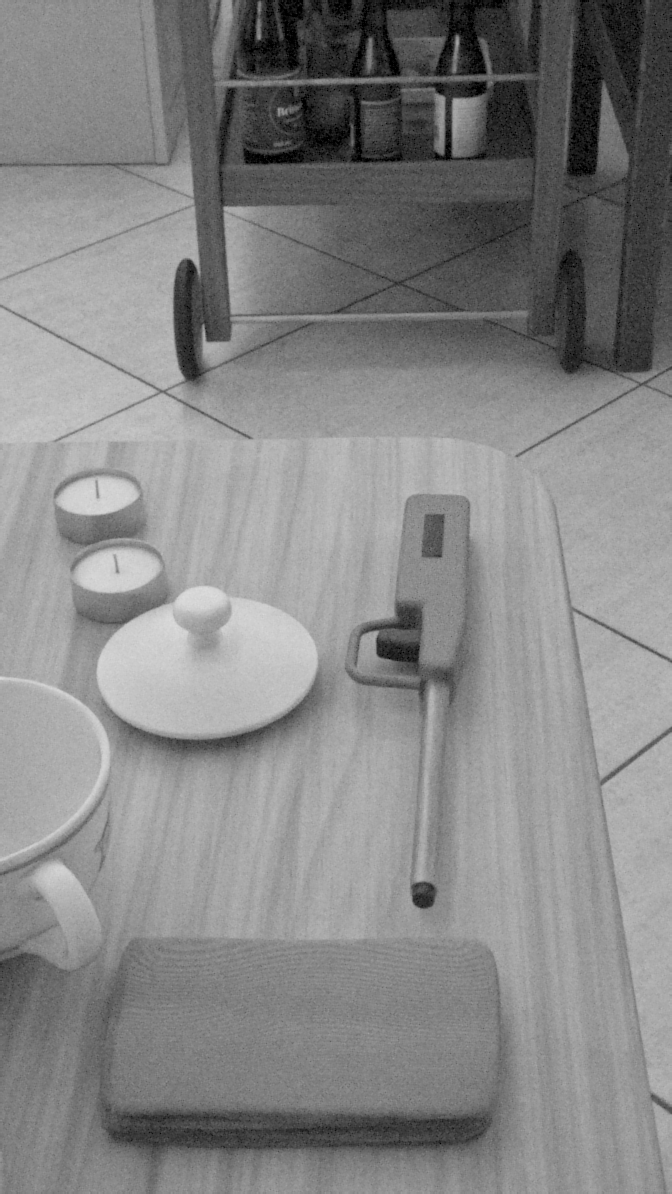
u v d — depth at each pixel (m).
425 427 1.991
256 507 0.719
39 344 2.194
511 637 0.640
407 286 2.306
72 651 0.641
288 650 0.614
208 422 2.016
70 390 2.090
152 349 2.173
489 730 0.596
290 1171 0.451
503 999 0.497
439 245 2.408
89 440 1.989
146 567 0.664
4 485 0.740
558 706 0.606
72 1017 0.496
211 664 0.601
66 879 0.466
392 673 0.624
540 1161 0.452
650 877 1.385
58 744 0.535
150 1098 0.454
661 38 1.841
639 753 1.512
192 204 2.556
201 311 2.085
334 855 0.548
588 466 1.910
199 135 1.918
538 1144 0.456
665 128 1.900
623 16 2.286
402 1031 0.471
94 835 0.492
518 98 2.204
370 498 0.722
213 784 0.577
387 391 2.065
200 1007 0.479
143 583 0.655
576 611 1.689
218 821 0.562
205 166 1.940
